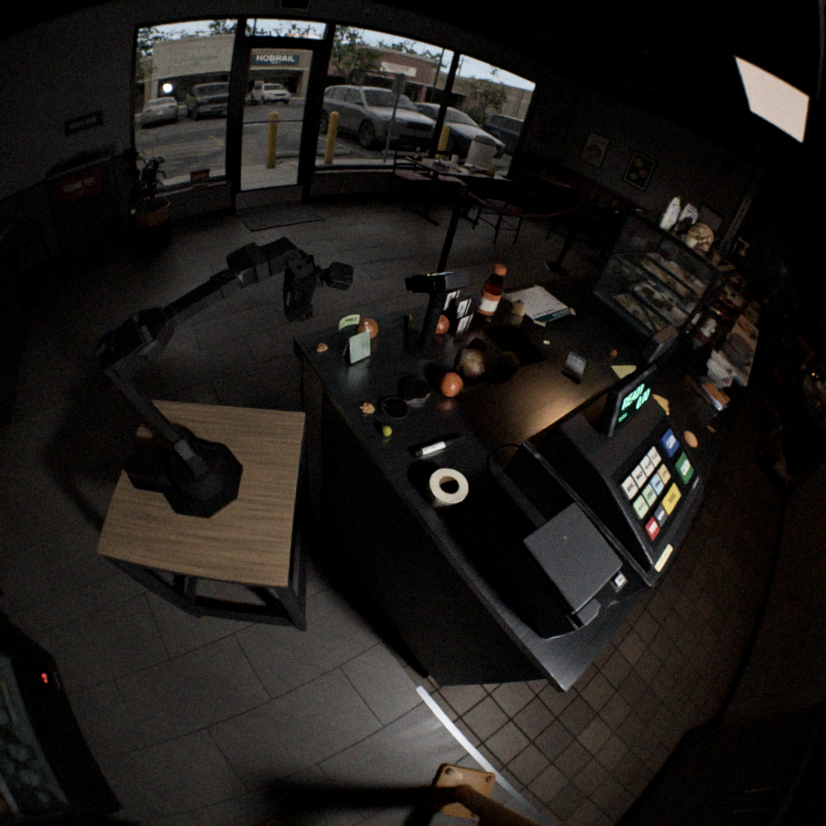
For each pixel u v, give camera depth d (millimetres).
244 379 2053
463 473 805
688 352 1538
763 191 3559
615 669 1288
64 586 1018
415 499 739
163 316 480
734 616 1491
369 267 3209
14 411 1449
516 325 1265
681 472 714
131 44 1469
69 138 1764
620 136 4720
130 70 1690
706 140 3521
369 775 891
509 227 4947
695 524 1955
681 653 1338
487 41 3366
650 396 829
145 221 2587
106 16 1025
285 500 815
